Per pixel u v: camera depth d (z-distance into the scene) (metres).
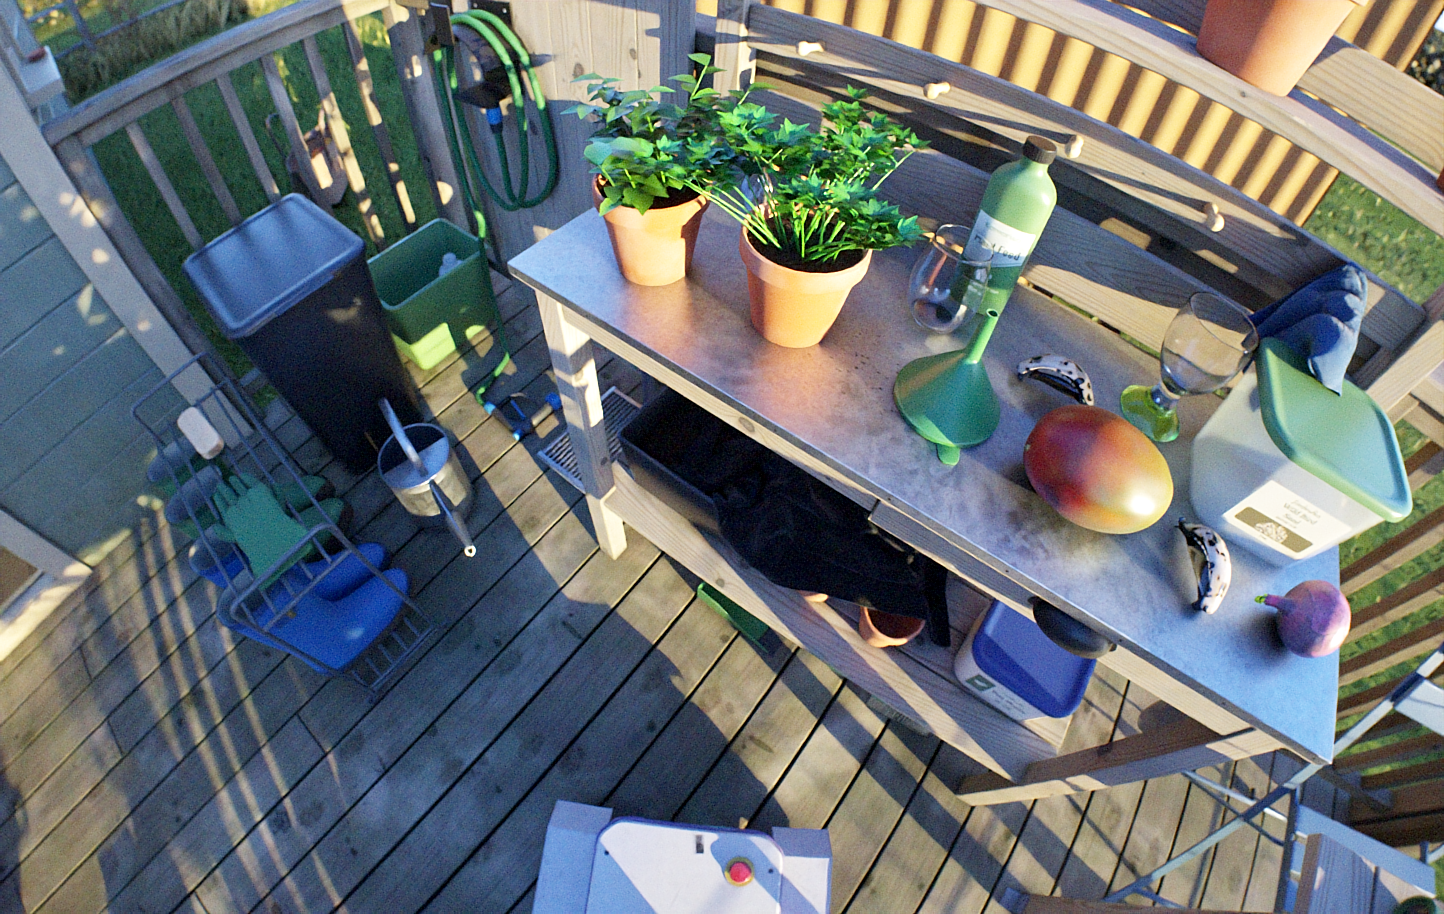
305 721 1.031
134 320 1.056
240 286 1.018
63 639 1.026
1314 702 0.366
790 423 0.554
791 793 1.026
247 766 0.947
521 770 1.028
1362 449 0.374
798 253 0.559
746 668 1.189
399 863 0.883
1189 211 0.526
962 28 1.529
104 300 0.984
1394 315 0.413
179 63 0.891
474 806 0.973
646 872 0.748
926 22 1.553
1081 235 0.630
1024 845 0.941
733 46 0.746
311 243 1.107
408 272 1.686
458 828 0.942
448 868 0.891
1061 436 0.455
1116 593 0.448
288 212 1.186
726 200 0.788
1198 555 0.451
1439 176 0.284
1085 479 0.433
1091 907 0.677
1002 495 0.511
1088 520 0.445
